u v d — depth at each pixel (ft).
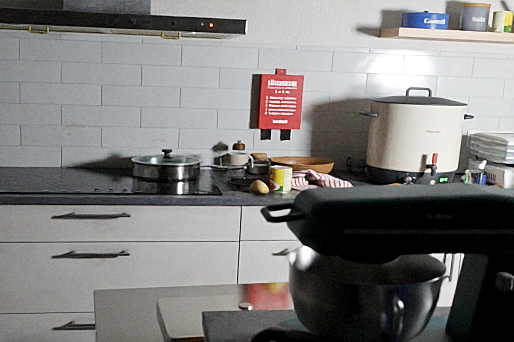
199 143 9.139
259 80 9.069
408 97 8.253
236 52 8.938
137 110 8.913
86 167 8.984
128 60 8.748
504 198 3.078
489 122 9.716
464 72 9.487
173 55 8.821
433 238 3.052
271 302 5.297
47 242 7.180
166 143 9.071
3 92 8.603
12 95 8.628
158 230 7.331
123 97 8.846
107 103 8.832
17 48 8.508
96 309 5.182
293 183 8.121
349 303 2.926
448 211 3.033
